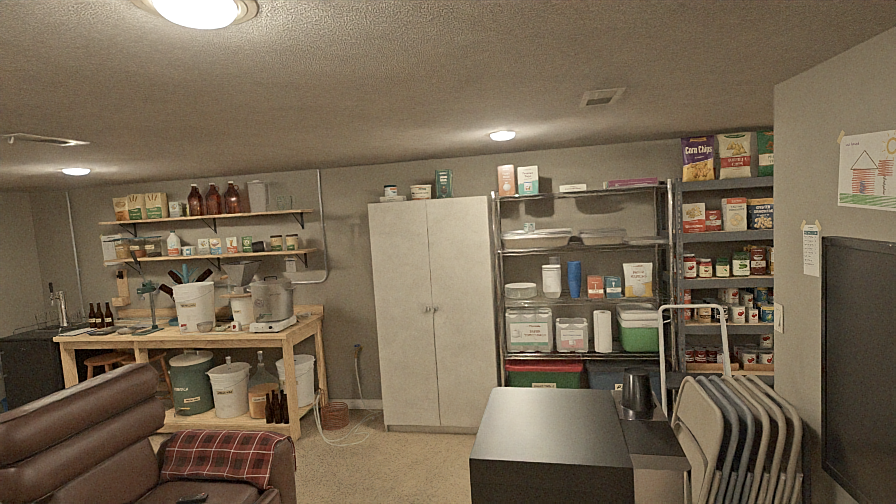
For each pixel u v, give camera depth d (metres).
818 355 1.718
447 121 2.258
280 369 4.069
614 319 3.814
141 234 4.569
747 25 1.202
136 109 1.667
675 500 0.864
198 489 2.319
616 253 3.761
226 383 3.931
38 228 4.785
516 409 1.150
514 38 1.181
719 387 1.937
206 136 2.266
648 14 1.083
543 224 3.846
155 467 2.475
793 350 1.889
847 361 1.218
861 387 1.169
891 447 1.079
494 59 1.340
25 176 3.446
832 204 1.595
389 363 3.719
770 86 1.950
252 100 1.634
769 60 1.549
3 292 4.508
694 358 3.461
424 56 1.275
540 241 3.480
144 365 2.525
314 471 3.305
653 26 1.162
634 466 0.879
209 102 1.627
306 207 4.222
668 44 1.310
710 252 3.631
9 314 4.549
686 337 3.724
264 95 1.577
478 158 3.893
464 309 3.562
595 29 1.156
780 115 1.908
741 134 3.182
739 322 3.237
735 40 1.316
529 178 3.426
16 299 4.613
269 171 4.131
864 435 1.168
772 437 1.667
